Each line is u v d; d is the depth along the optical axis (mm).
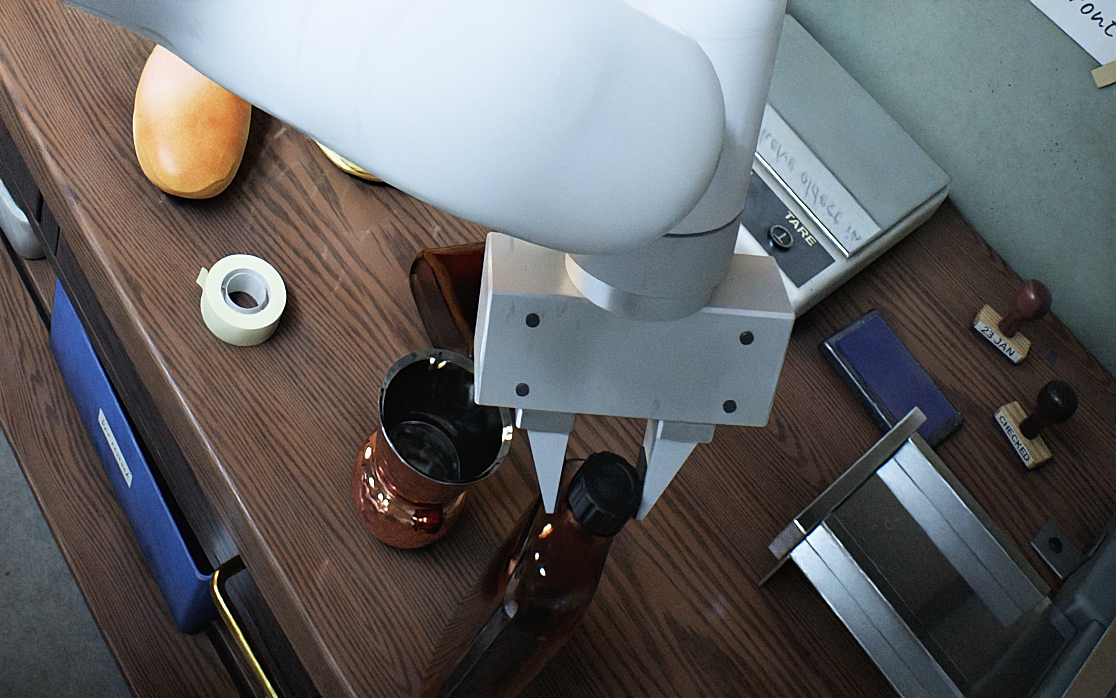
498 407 697
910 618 707
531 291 501
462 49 322
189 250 833
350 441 766
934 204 1028
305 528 716
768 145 997
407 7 320
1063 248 1031
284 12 324
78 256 840
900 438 806
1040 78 1021
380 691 659
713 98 373
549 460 549
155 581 1368
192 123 845
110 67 928
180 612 1314
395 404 714
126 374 905
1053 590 829
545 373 515
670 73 357
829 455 863
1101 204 996
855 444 877
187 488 858
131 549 1386
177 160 829
